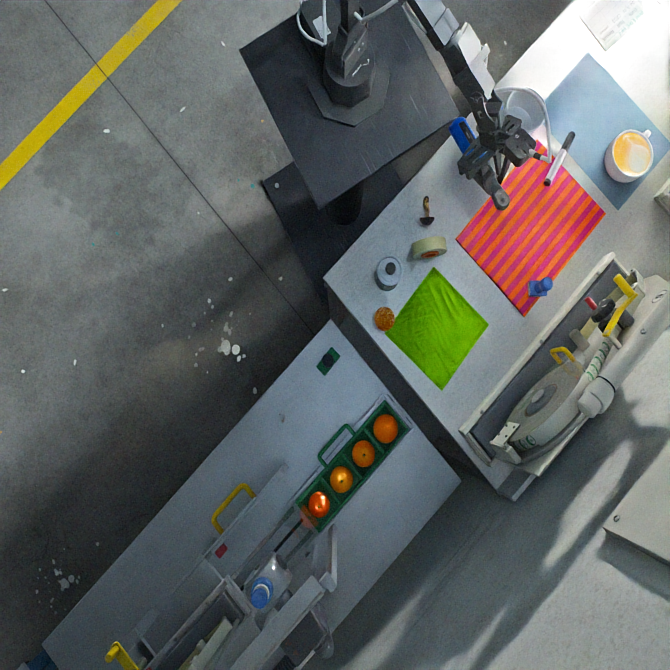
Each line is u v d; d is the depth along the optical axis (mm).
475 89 848
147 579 1182
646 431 806
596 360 857
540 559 794
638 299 922
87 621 1175
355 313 1092
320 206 1154
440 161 1120
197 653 997
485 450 1036
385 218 1109
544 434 817
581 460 914
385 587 1268
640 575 596
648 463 741
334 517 1150
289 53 1186
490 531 1012
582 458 916
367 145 1165
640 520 641
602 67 1135
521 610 739
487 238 1100
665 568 572
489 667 704
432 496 1195
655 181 1113
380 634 1086
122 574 1184
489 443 1026
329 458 1175
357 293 1096
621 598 594
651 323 749
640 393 910
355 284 1097
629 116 1125
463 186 1115
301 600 826
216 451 1207
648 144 1058
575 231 1100
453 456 1396
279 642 818
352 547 1186
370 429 1174
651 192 1111
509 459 884
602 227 1105
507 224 1102
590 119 1125
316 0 1139
